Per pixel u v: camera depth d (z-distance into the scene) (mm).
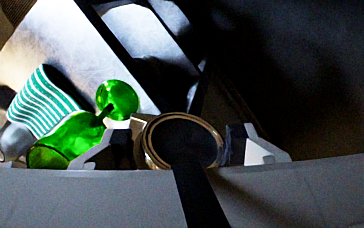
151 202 94
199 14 1222
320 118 1337
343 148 1386
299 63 1237
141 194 97
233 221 85
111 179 104
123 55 434
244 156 147
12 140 482
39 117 471
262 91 1333
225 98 1134
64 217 87
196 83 738
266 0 1138
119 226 84
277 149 129
